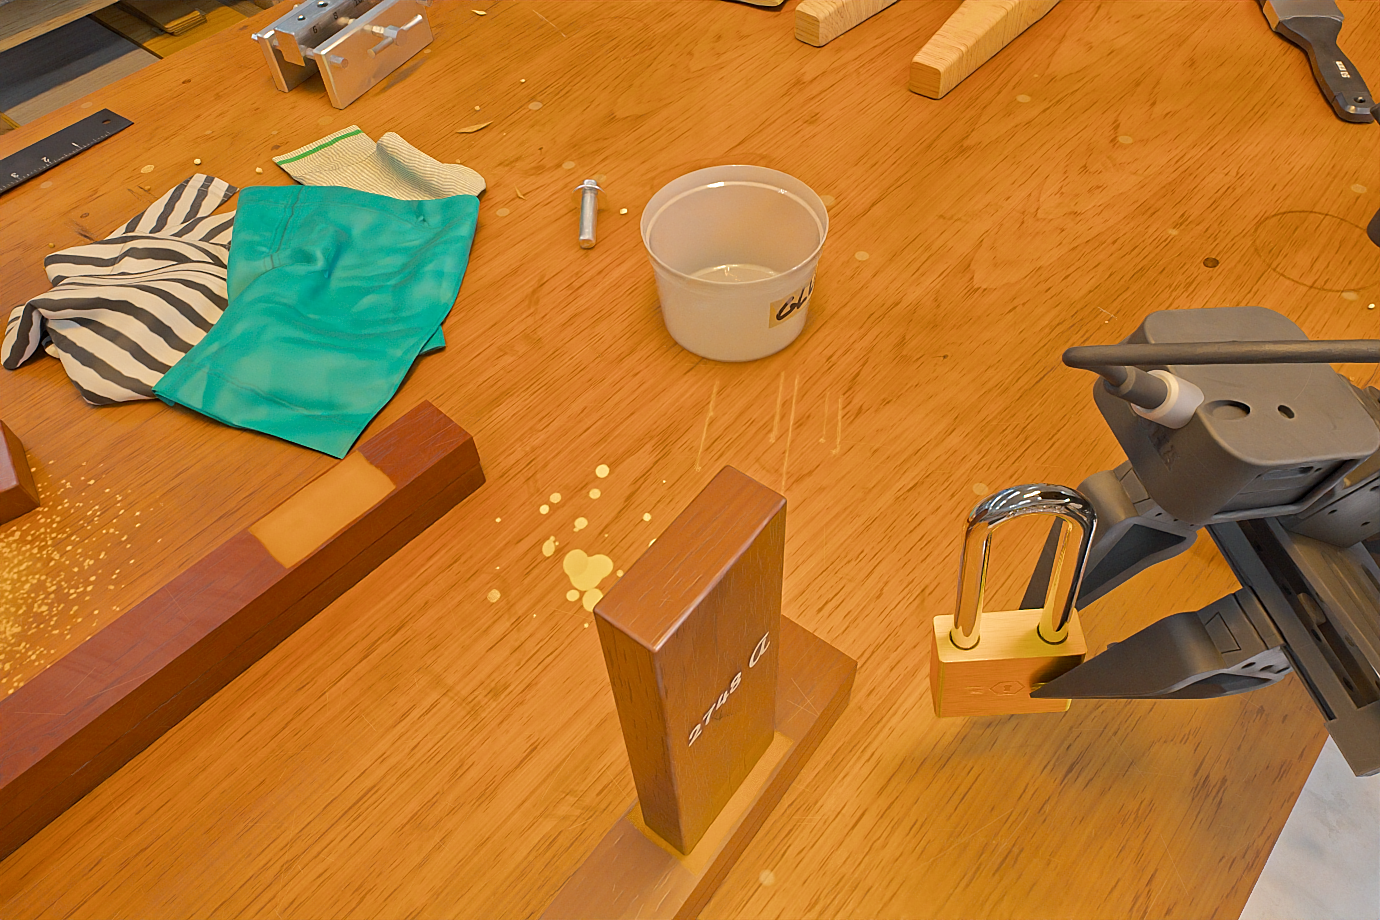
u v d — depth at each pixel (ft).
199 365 1.921
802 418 1.862
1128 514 1.054
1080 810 1.384
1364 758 0.863
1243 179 2.249
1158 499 0.760
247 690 1.562
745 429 1.852
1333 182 2.227
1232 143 2.336
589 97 2.594
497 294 2.124
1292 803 1.376
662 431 1.858
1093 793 1.398
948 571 1.637
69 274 2.160
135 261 2.166
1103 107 2.454
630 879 1.229
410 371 1.990
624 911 1.206
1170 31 2.662
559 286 2.130
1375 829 1.809
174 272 2.106
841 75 2.603
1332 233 2.119
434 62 2.744
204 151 2.522
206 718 1.535
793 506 1.735
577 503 1.762
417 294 2.095
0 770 1.359
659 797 1.121
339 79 2.562
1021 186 2.271
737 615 0.940
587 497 1.769
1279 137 2.342
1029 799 1.397
